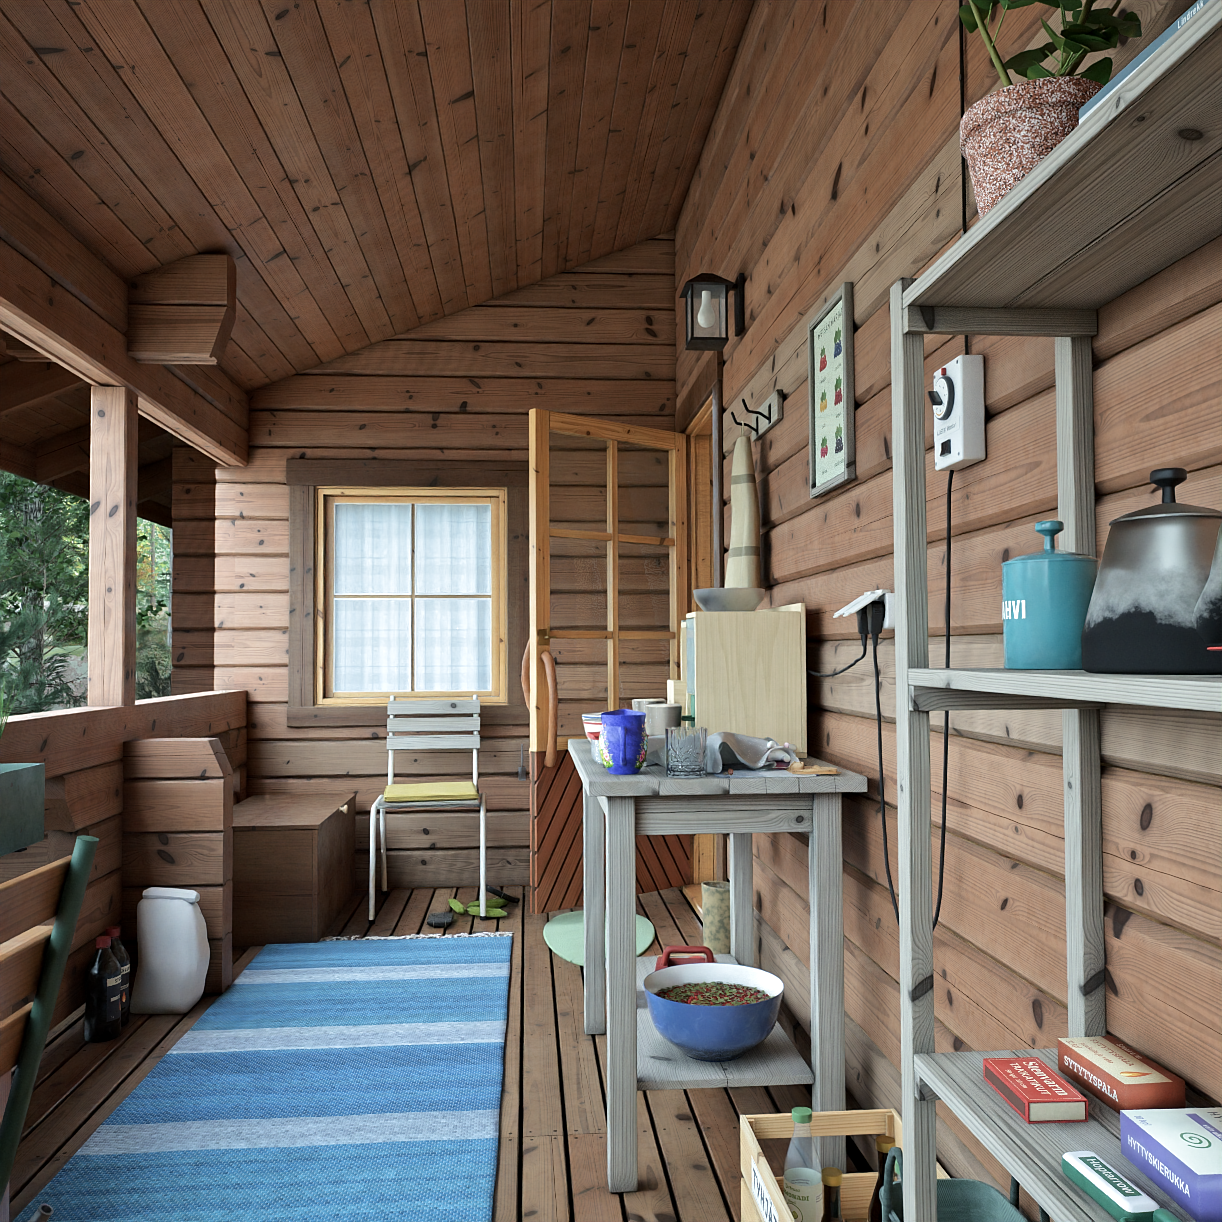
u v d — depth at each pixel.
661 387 4.963
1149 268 1.163
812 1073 2.156
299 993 3.293
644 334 4.965
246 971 3.524
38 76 2.319
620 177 4.142
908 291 1.276
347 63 2.722
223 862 3.319
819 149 2.550
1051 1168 0.983
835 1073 2.125
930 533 1.852
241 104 2.710
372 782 4.792
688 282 3.369
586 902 2.954
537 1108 2.471
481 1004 3.181
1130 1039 1.238
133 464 3.396
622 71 3.337
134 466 3.405
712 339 3.379
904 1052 1.294
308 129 2.943
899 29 1.992
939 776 1.809
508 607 4.852
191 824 3.307
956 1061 1.240
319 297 4.096
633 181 4.233
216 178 2.996
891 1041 2.051
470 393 4.889
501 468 4.868
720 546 3.773
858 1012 2.255
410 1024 3.013
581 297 4.947
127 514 3.344
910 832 1.277
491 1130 2.342
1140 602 0.912
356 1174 2.148
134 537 3.403
